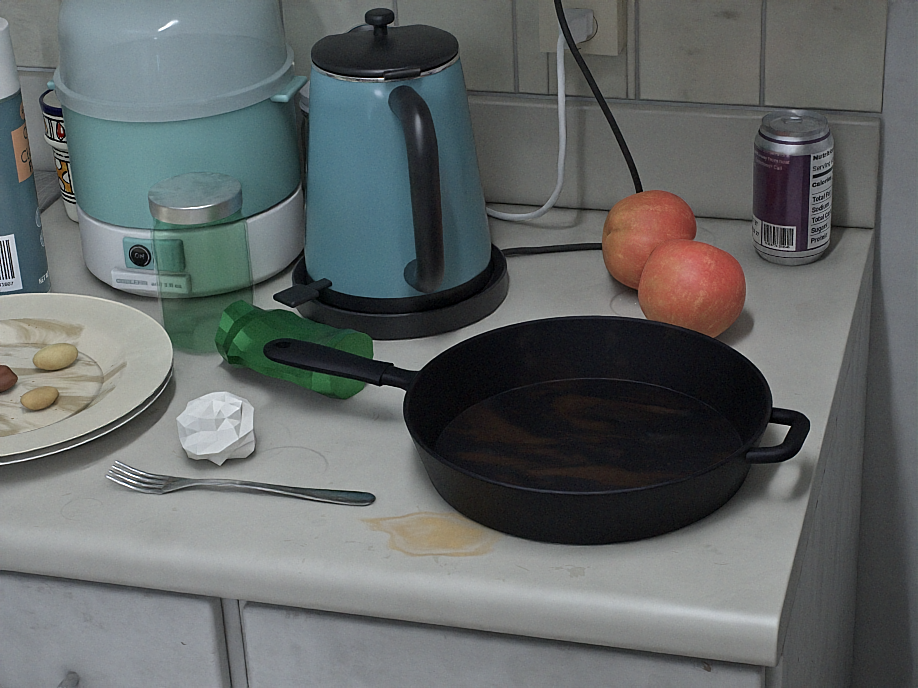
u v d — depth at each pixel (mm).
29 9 1929
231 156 1655
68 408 1520
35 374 1572
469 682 1361
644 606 1285
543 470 1423
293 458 1466
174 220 1566
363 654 1376
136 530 1388
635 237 1634
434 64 1568
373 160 1580
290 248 1737
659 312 1564
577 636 1302
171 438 1500
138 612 1414
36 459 1482
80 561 1388
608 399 1510
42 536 1394
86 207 1703
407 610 1329
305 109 1774
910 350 1844
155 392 1516
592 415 1490
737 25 1745
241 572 1355
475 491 1345
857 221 1774
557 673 1338
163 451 1484
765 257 1724
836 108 1755
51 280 1759
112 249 1697
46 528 1397
